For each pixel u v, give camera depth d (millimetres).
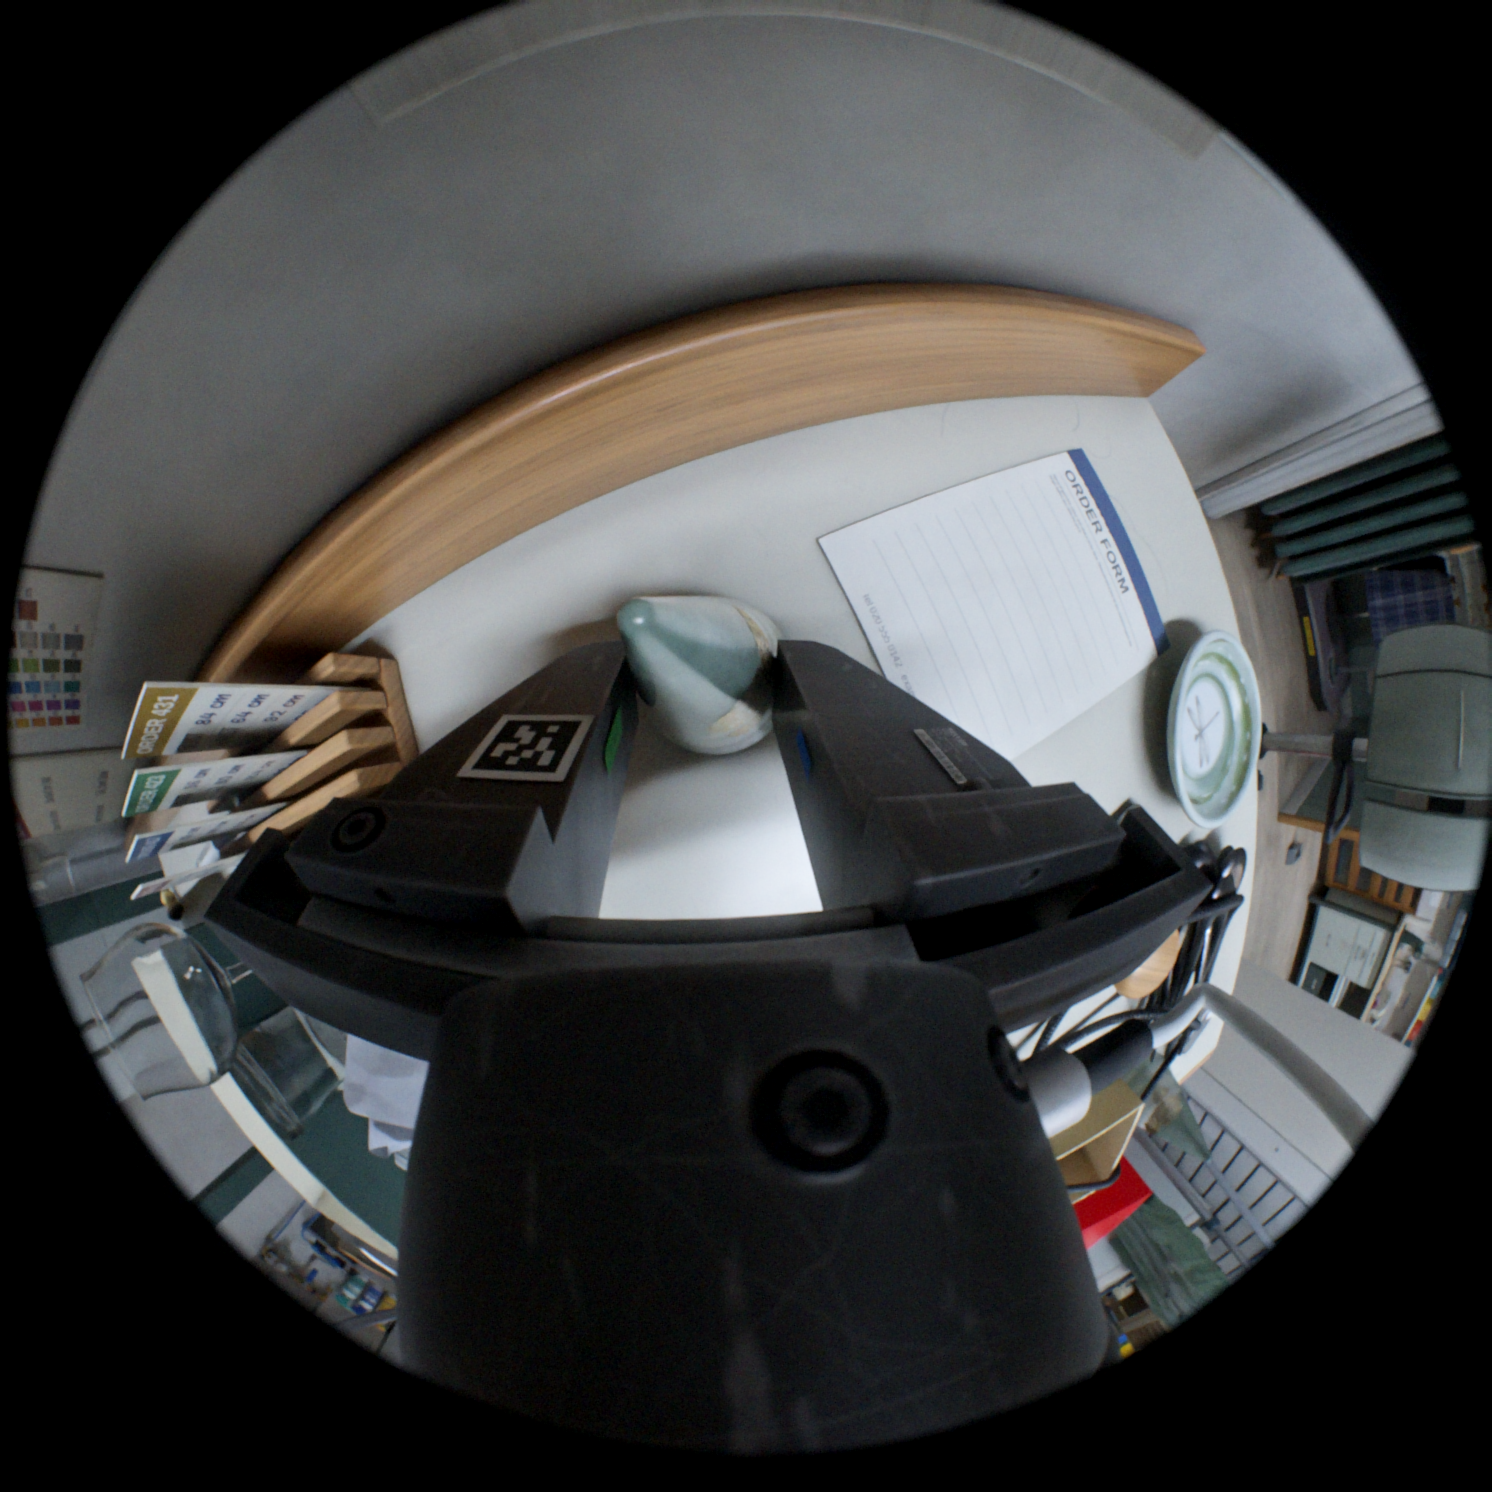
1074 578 144
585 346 90
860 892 51
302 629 116
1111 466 146
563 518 149
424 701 151
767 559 149
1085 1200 312
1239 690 132
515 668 150
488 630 150
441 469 92
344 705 114
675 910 151
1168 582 146
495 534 139
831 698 85
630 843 151
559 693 82
